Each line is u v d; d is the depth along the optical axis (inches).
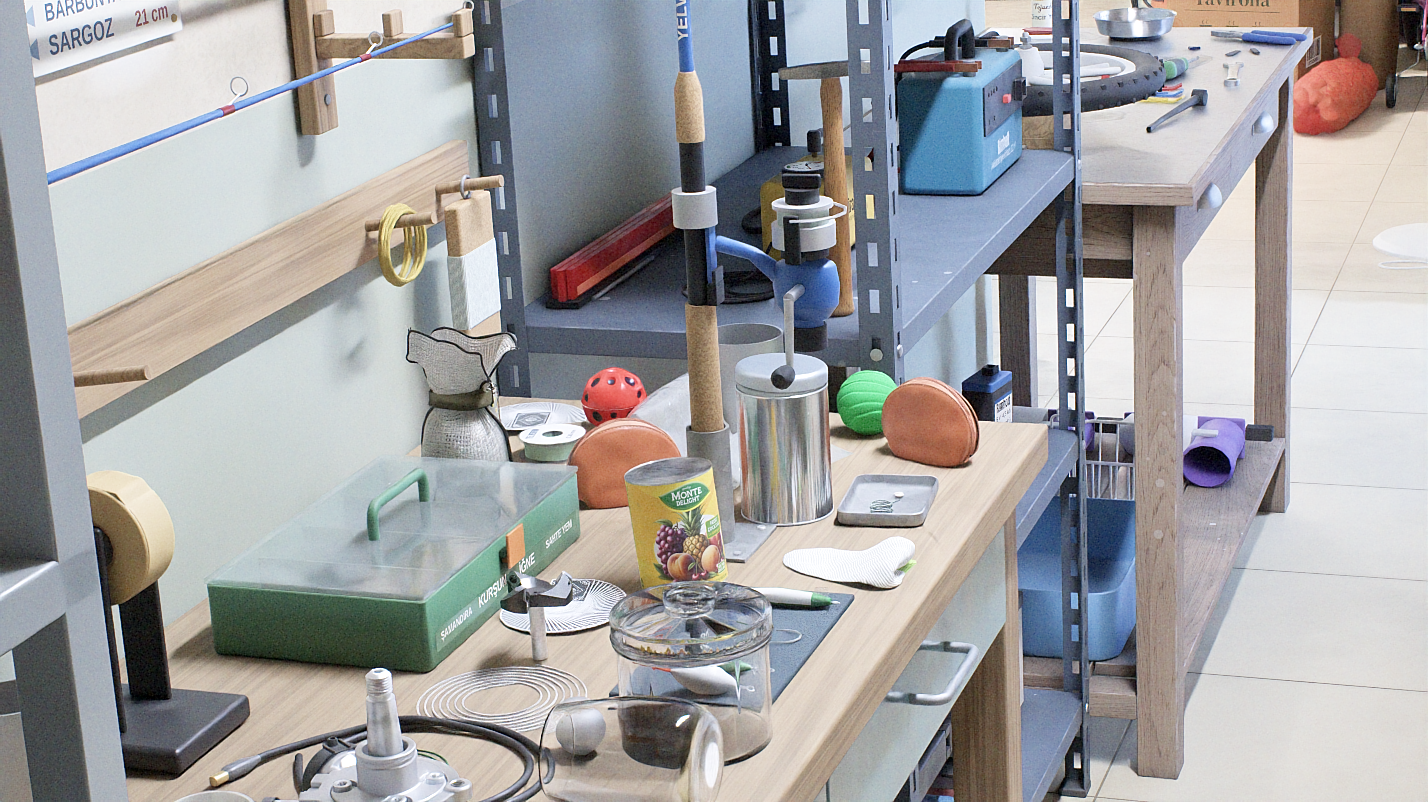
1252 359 231.58
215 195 90.76
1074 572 167.59
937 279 116.14
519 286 112.01
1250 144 172.59
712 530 88.13
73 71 82.25
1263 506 193.85
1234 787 150.44
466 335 97.17
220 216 91.15
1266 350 190.35
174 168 88.16
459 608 84.98
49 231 50.12
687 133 88.61
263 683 83.21
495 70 109.44
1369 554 184.56
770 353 95.88
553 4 117.83
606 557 92.50
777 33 144.42
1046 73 152.09
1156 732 151.26
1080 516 145.30
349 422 101.00
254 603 84.56
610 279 118.07
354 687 82.49
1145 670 150.37
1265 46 179.35
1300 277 257.34
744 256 89.52
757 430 93.79
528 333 112.66
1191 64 174.33
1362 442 208.11
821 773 76.94
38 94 80.53
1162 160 146.34
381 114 102.36
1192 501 179.64
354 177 100.46
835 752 78.22
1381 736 155.89
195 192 89.50
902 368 108.56
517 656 84.20
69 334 81.21
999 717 105.43
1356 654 167.79
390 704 68.61
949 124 130.59
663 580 88.03
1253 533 189.84
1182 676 151.63
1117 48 155.54
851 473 99.84
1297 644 169.87
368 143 101.43
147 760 76.82
